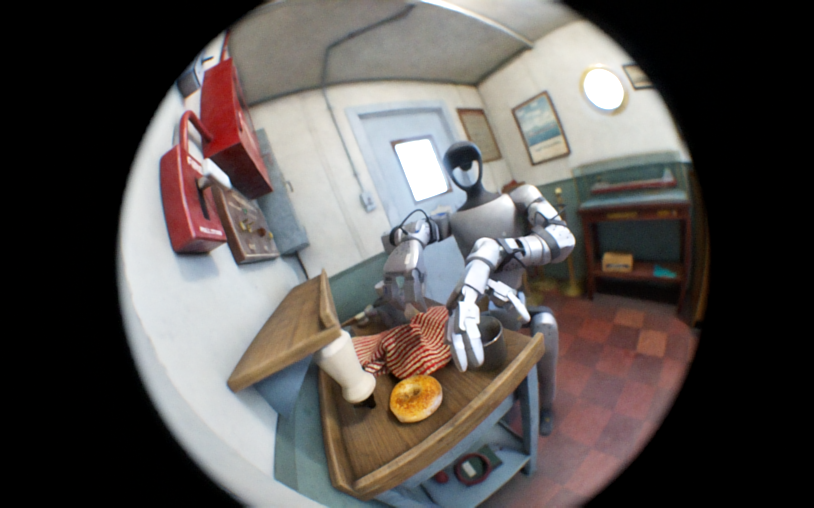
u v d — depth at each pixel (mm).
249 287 298
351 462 223
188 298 126
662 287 887
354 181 1160
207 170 139
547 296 1682
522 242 344
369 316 652
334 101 1054
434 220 617
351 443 261
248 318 245
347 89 1082
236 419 108
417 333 420
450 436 227
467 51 1050
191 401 70
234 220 289
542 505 318
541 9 463
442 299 1553
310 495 107
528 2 428
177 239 120
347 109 1092
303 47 609
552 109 1169
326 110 1038
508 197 511
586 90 845
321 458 189
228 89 221
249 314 254
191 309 126
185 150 122
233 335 185
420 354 372
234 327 195
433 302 671
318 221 1077
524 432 416
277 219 639
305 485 116
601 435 472
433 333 444
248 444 99
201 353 114
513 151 1698
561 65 880
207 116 212
